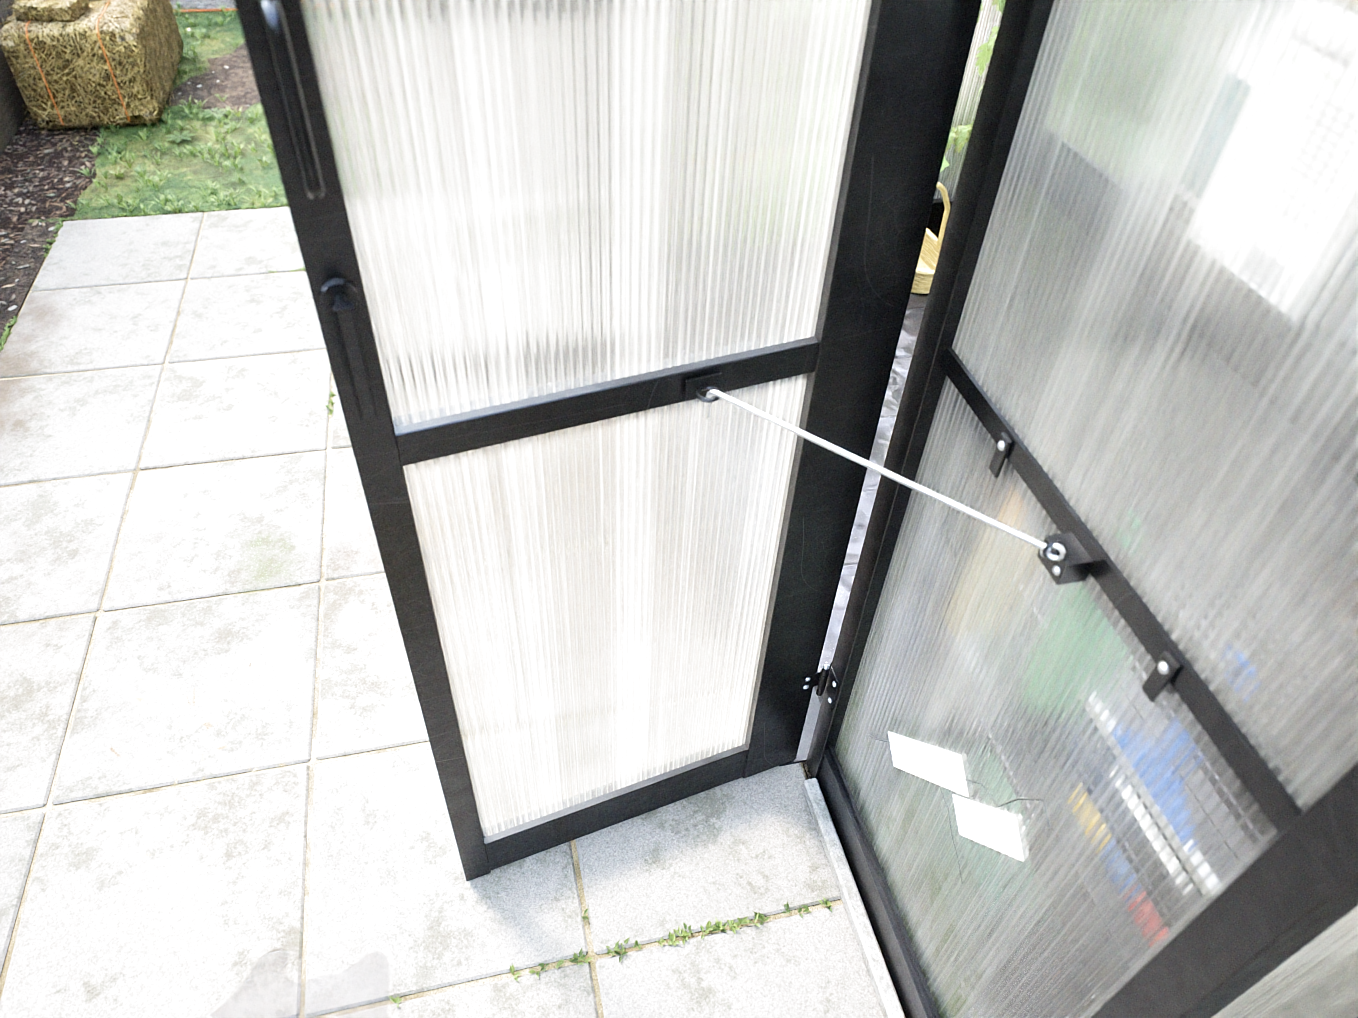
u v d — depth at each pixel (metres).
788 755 1.637
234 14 4.342
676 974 1.404
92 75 3.296
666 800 1.573
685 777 1.545
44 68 3.246
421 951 1.413
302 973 1.389
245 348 2.498
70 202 2.996
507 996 1.372
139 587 1.896
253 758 1.632
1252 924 0.660
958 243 0.930
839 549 1.273
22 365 2.406
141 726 1.668
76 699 1.709
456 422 0.881
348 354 0.747
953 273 0.947
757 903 1.485
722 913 1.471
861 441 1.136
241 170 3.246
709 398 0.951
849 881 1.486
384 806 1.578
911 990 1.326
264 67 0.622
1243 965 0.674
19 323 2.538
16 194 3.058
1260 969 0.692
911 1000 1.331
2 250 2.806
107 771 1.603
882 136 0.853
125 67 3.304
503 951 1.417
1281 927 0.634
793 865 1.532
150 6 3.529
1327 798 0.584
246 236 2.921
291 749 1.648
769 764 1.631
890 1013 1.349
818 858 1.542
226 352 2.481
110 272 2.739
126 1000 1.349
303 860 1.508
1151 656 0.747
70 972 1.373
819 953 1.435
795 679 1.466
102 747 1.635
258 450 2.207
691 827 1.573
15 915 1.430
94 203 3.036
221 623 1.839
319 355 2.488
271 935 1.421
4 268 2.735
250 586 1.909
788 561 1.244
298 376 2.418
